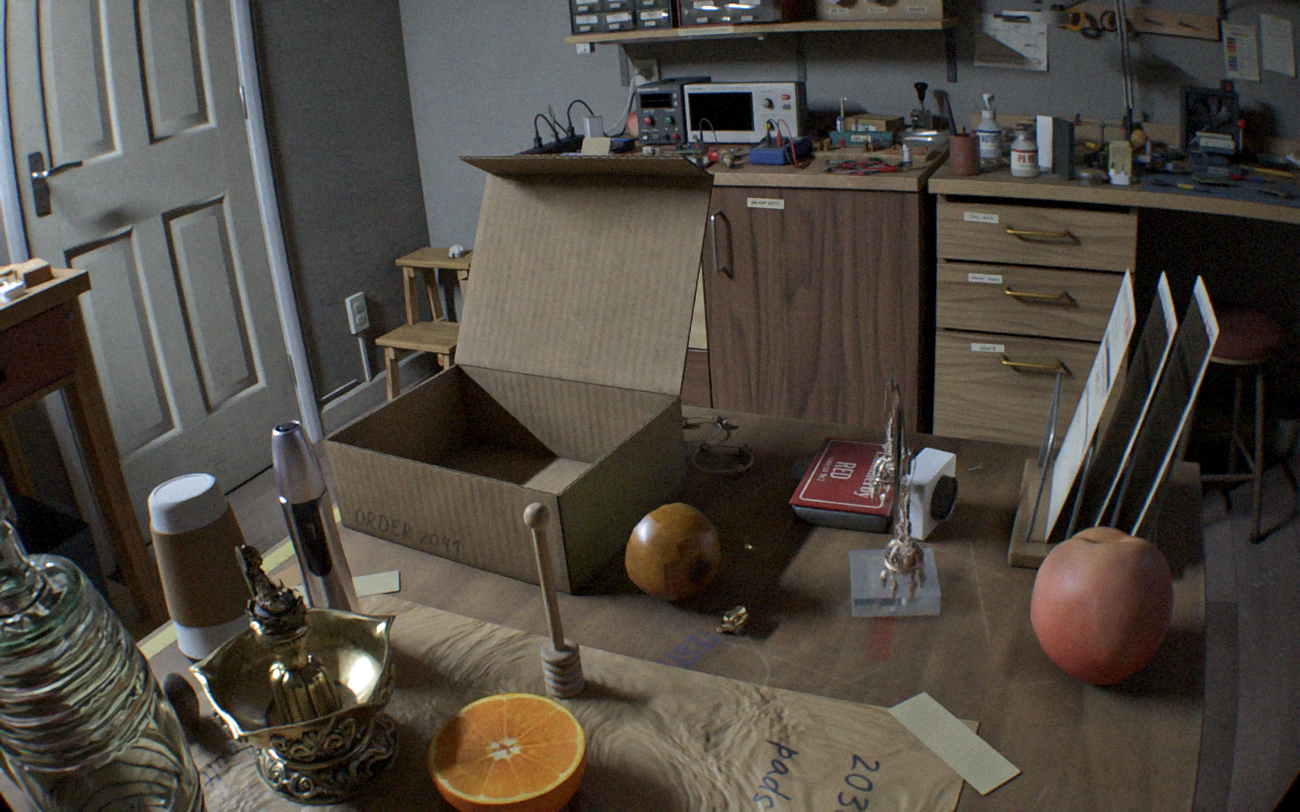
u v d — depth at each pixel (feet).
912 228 6.438
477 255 2.514
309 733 1.287
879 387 6.966
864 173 6.421
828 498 2.041
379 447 2.281
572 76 9.418
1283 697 4.563
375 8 9.706
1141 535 1.774
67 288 4.833
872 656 1.621
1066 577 1.401
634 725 1.516
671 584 1.760
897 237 6.510
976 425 6.717
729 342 7.403
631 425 2.283
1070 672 1.428
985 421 6.674
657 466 2.130
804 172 6.668
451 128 10.298
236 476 8.687
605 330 2.295
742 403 7.542
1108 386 1.680
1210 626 5.457
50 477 6.768
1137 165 6.341
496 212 2.503
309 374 9.407
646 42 8.936
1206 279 7.313
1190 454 7.613
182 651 1.670
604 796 1.368
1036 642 1.587
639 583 1.796
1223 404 7.347
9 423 6.102
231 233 8.413
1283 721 4.353
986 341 6.471
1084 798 1.218
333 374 9.779
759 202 6.883
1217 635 5.352
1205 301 1.676
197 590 1.613
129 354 7.490
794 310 7.062
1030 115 7.523
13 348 4.591
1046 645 1.439
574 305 2.347
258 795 1.375
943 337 6.608
